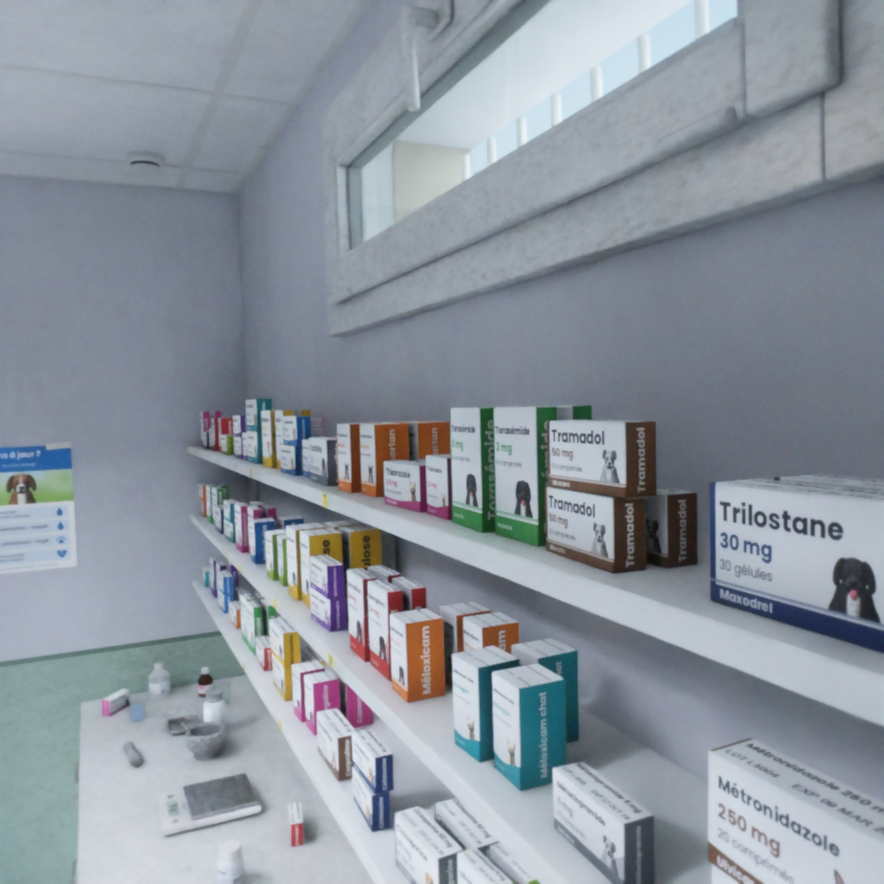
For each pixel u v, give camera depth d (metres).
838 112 0.518
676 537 0.531
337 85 1.602
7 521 2.383
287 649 1.483
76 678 2.484
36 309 2.399
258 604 1.798
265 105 1.872
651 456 0.517
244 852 1.611
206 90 1.771
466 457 0.722
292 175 1.968
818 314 0.577
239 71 1.676
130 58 1.594
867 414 0.544
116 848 1.633
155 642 2.586
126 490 2.531
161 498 2.579
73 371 2.450
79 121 1.930
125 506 2.532
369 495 1.005
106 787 1.904
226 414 2.661
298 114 1.890
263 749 2.103
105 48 1.545
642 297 0.760
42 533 2.426
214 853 1.609
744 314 0.643
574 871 0.558
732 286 0.653
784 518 0.391
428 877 0.865
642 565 0.526
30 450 2.404
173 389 2.584
